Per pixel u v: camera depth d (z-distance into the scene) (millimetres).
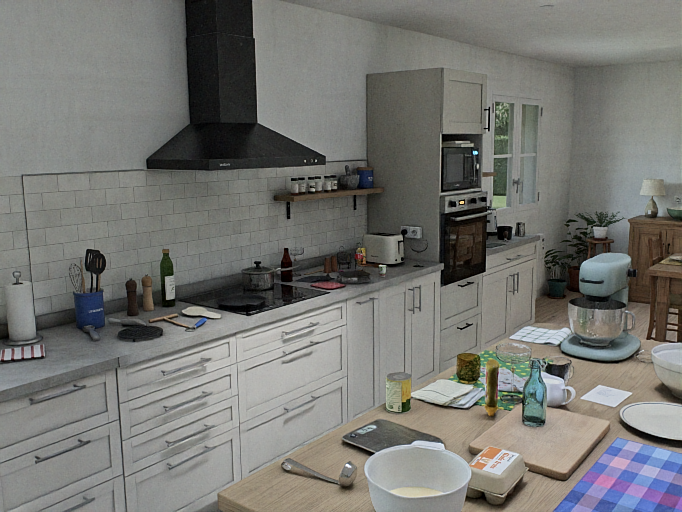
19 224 2764
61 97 2856
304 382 3383
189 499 2856
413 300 4046
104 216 3062
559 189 7496
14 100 2702
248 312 3095
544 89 6896
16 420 2231
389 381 1932
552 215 7406
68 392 2313
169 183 3327
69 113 2891
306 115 4082
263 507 1444
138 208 3200
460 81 4330
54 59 2816
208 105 3276
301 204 4113
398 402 1930
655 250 6805
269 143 3321
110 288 3122
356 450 1707
